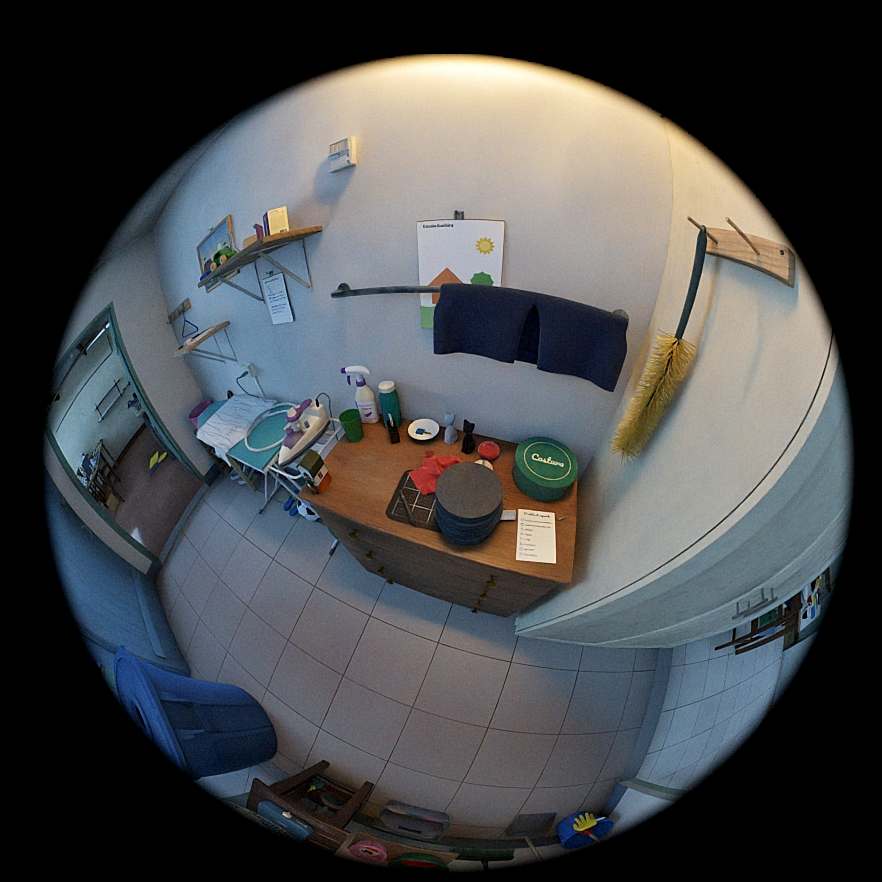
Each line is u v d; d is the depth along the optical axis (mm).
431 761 633
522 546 603
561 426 733
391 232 448
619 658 930
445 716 830
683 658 781
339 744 649
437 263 489
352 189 351
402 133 206
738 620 372
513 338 506
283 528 1525
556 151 188
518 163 244
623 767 369
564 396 657
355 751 634
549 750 625
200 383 1353
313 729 684
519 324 481
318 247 501
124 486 1639
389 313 636
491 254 439
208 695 411
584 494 762
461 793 465
